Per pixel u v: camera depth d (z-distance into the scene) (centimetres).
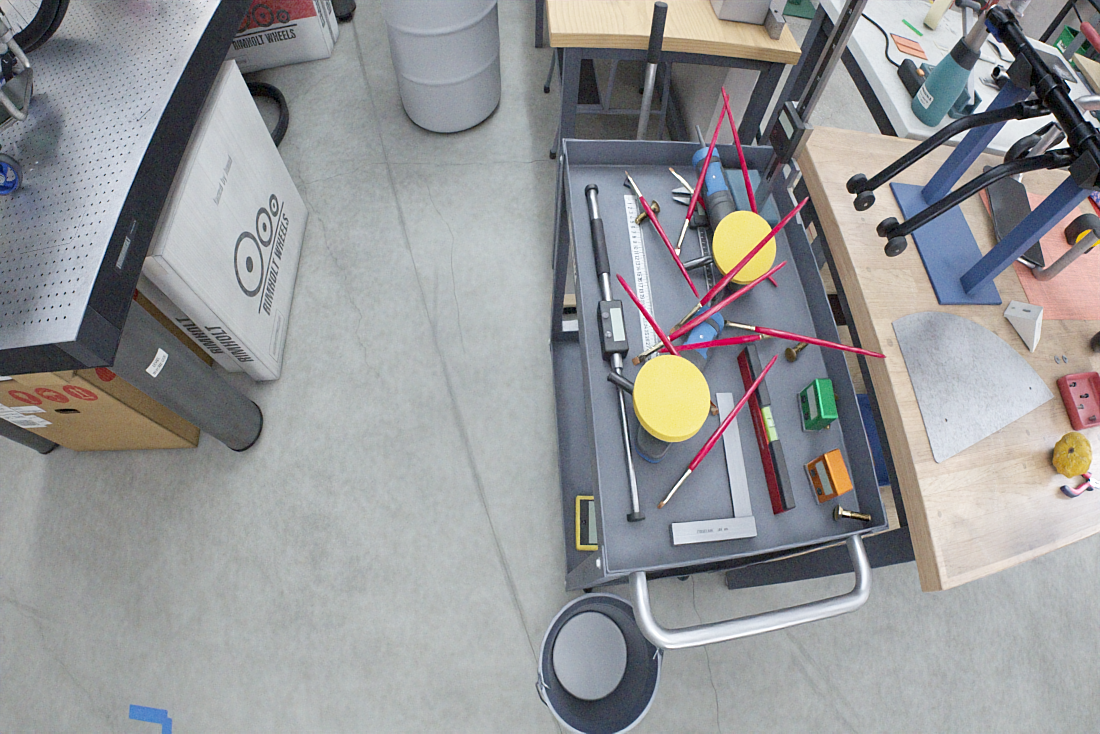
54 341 65.9
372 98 207.9
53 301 68.8
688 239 83.3
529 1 242.8
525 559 137.4
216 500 137.9
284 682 120.0
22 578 120.9
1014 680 122.8
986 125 60.4
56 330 66.6
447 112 186.9
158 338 95.6
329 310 165.0
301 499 140.1
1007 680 122.9
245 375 154.4
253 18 193.2
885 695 123.3
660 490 66.7
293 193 166.4
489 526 140.5
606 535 64.1
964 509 55.8
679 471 67.8
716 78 150.6
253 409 139.8
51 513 130.4
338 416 150.7
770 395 72.8
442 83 174.5
